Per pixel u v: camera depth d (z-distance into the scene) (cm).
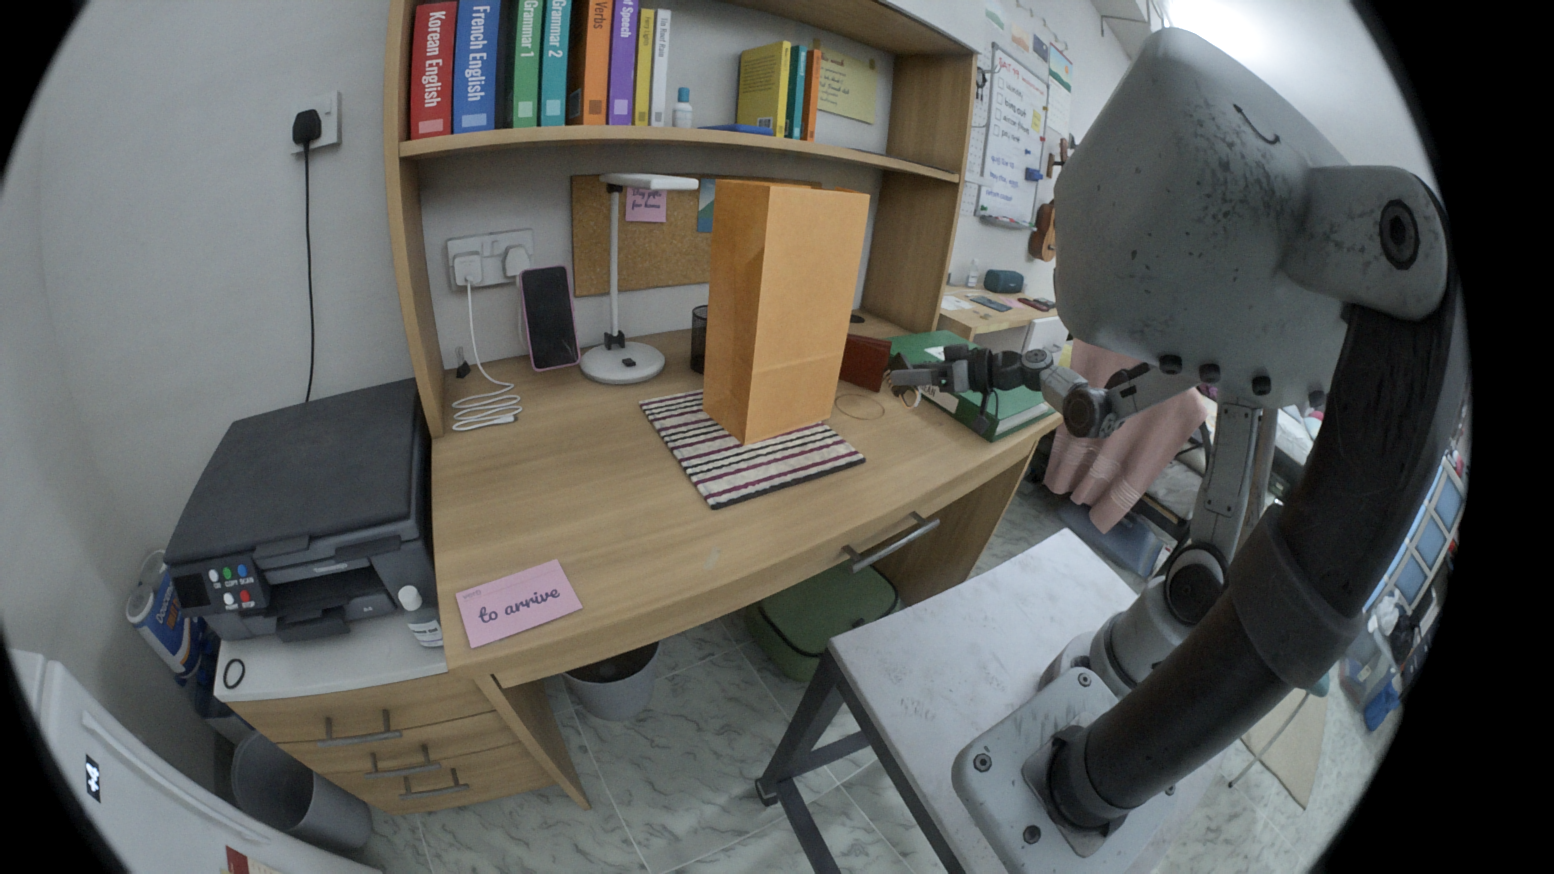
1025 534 147.7
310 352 60.6
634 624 37.8
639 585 40.3
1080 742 6.5
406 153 39.8
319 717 36.2
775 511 50.2
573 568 41.2
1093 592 45.6
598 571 41.2
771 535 47.0
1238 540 16.9
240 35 26.8
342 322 62.0
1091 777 5.4
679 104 55.3
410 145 39.6
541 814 66.8
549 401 67.8
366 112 48.6
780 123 68.4
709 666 105.2
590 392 70.9
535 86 45.4
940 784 28.3
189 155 31.4
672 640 111.4
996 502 91.5
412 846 51.1
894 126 93.1
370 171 53.8
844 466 57.2
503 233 67.8
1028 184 133.5
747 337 54.5
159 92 20.1
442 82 42.7
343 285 59.6
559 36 42.7
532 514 46.9
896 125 92.5
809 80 67.1
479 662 31.1
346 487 42.7
